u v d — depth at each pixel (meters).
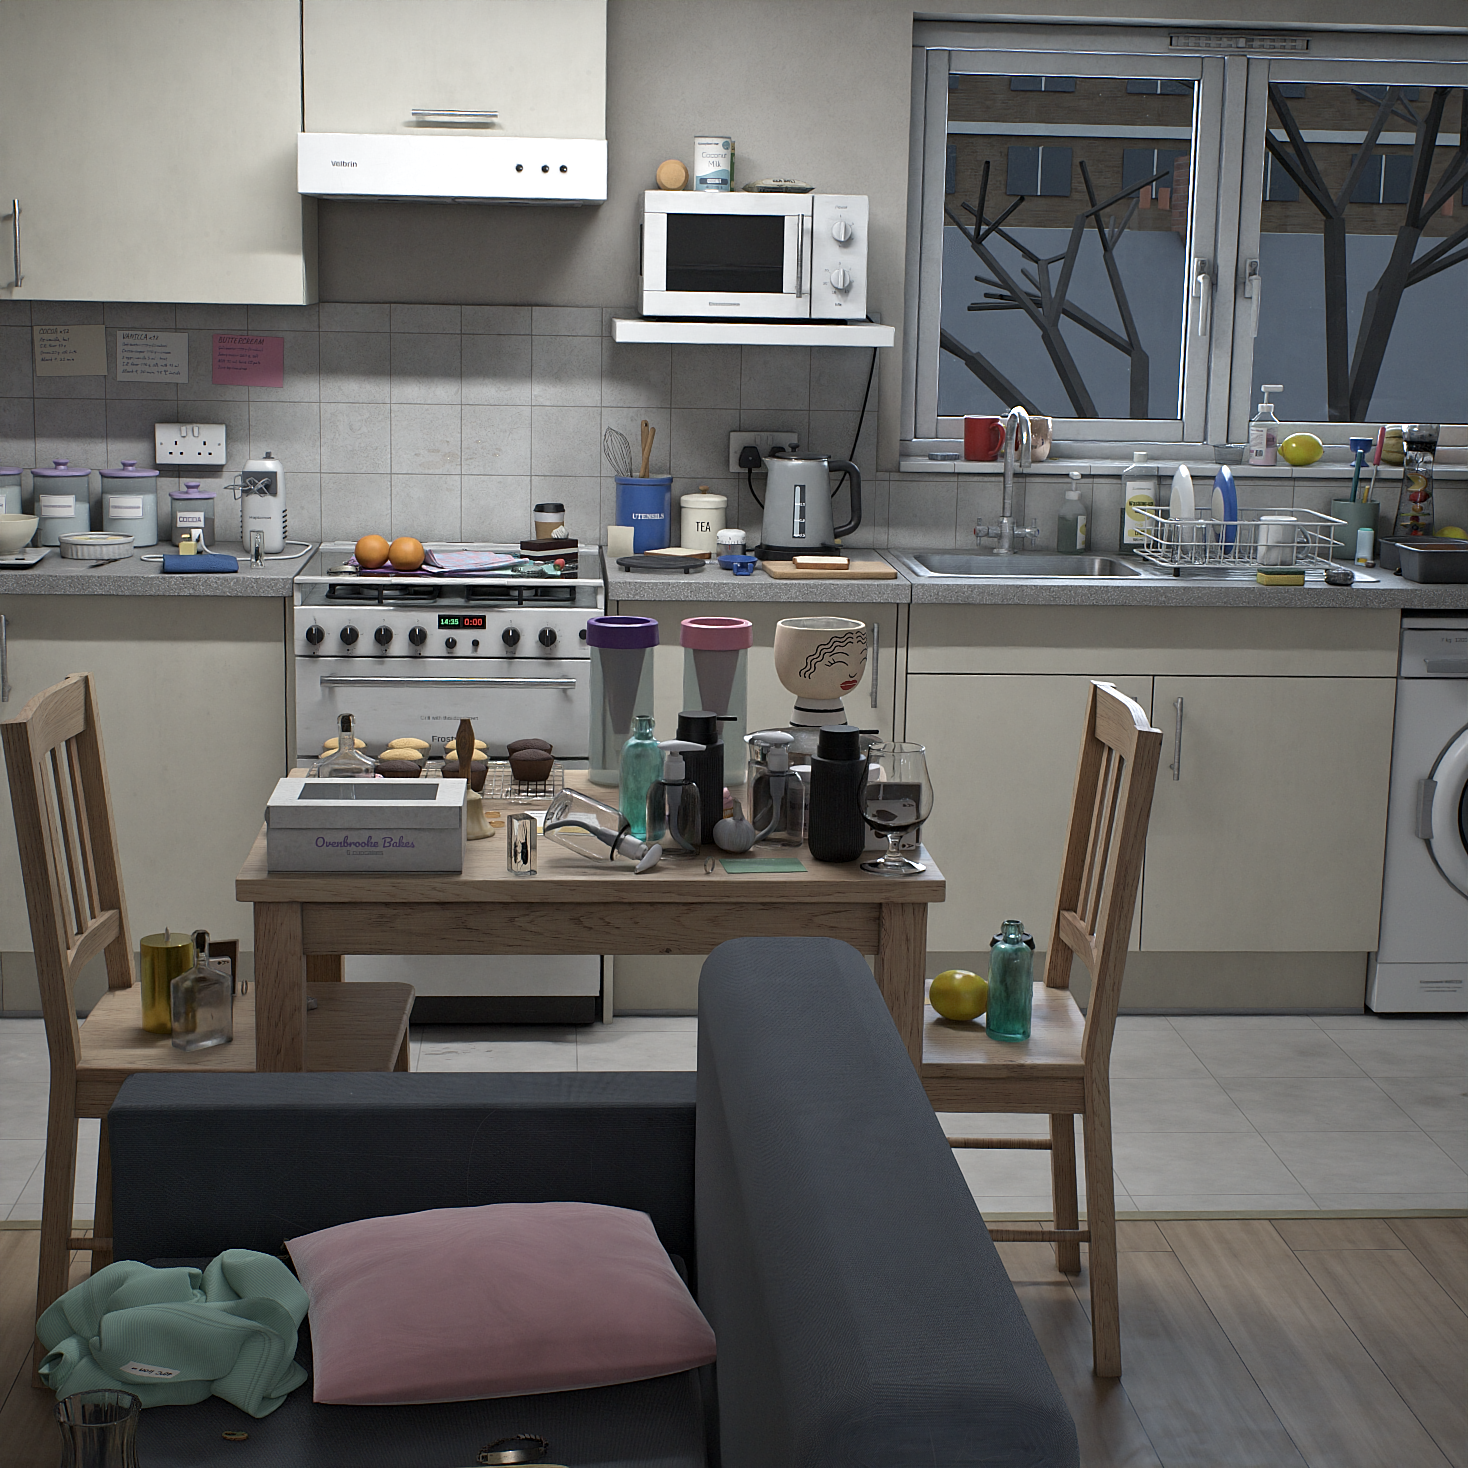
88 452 5.338
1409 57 5.562
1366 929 5.156
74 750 3.587
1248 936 5.140
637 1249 2.568
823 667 3.702
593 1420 2.398
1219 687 5.040
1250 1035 5.089
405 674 4.826
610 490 5.433
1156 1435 3.332
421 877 3.166
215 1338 2.372
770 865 3.260
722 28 5.279
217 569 4.845
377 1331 2.375
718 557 5.102
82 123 4.913
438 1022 5.019
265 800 4.942
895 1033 2.443
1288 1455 3.284
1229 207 5.595
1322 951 5.159
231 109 4.928
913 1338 1.715
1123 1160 4.360
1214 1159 4.374
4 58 4.880
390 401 5.364
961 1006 3.572
